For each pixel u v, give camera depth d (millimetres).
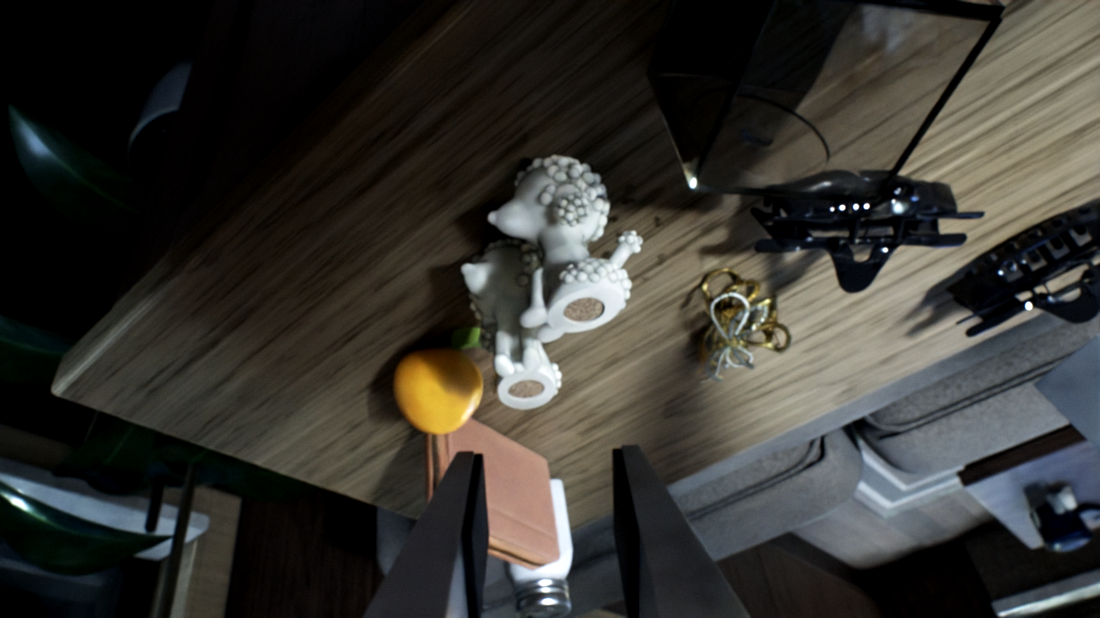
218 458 790
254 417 485
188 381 450
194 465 797
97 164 854
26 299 1071
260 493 837
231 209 366
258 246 375
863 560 3228
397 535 885
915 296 465
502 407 508
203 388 457
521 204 332
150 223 525
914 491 2732
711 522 774
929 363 524
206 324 414
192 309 404
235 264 383
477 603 149
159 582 1105
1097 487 1825
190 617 1023
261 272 389
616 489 166
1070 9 324
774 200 362
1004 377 654
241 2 669
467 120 333
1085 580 2799
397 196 361
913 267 443
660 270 421
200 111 576
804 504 746
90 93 1222
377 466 548
